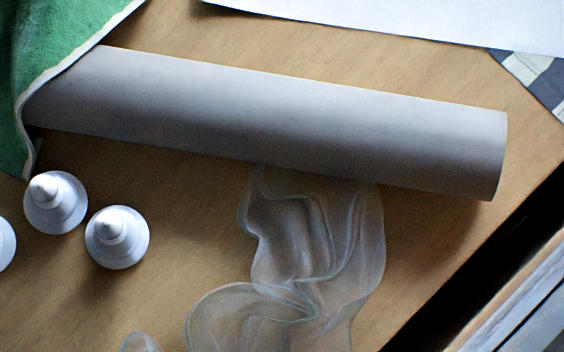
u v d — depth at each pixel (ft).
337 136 2.715
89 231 2.817
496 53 2.909
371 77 2.901
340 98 2.735
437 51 2.911
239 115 2.717
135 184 2.862
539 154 2.882
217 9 2.918
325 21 2.915
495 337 2.203
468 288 4.449
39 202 2.666
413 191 2.867
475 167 2.716
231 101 2.719
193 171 2.867
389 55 2.908
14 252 2.817
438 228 2.856
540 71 2.904
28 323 2.817
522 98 2.898
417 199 2.865
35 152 2.854
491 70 2.906
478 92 2.899
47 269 2.834
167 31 2.910
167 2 2.919
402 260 2.846
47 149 2.870
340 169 2.754
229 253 2.843
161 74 2.732
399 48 2.911
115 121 2.738
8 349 2.809
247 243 2.847
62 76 2.722
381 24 2.916
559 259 2.294
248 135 2.726
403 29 2.915
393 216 2.859
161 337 2.816
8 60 2.817
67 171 2.864
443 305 4.981
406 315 2.829
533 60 2.908
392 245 2.850
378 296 2.834
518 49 2.909
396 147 2.714
